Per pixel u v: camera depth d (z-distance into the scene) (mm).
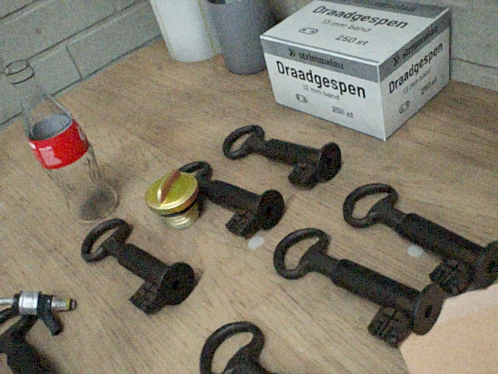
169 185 502
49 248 546
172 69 790
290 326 408
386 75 507
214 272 468
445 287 387
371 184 488
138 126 688
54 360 437
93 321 458
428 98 577
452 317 380
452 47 581
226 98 689
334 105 572
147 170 609
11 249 559
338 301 415
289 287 436
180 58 797
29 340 459
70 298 485
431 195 476
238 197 497
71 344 445
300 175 512
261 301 432
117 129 695
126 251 480
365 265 435
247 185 547
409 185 492
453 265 392
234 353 402
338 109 571
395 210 449
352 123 568
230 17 670
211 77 742
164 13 751
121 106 740
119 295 474
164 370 405
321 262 426
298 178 510
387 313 374
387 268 428
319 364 379
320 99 583
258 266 461
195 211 521
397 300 372
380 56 500
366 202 489
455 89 588
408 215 434
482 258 372
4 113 897
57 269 519
